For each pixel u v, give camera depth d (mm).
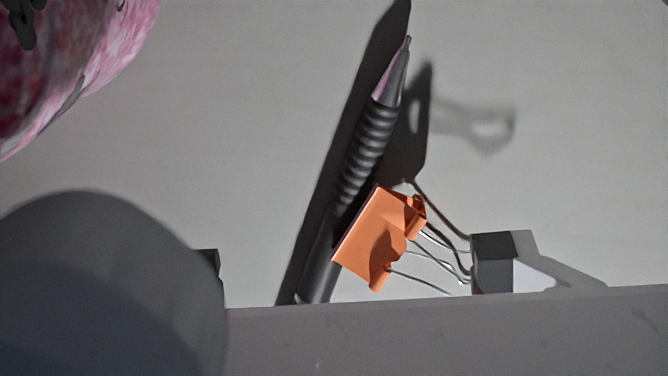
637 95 260
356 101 265
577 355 173
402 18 253
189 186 281
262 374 175
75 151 277
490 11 251
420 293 294
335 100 265
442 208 279
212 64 262
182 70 264
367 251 272
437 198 278
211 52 261
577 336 178
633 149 267
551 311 186
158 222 94
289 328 188
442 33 255
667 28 250
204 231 288
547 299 191
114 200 92
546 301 190
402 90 256
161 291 85
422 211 269
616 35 252
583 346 175
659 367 167
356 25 255
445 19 253
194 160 277
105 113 271
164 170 279
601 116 263
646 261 284
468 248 285
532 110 264
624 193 274
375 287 271
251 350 182
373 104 256
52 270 79
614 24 251
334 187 278
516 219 280
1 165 281
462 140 269
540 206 277
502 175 273
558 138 267
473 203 278
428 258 288
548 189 275
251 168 277
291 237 287
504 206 278
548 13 250
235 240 288
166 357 82
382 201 266
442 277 290
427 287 292
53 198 91
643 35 252
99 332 79
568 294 192
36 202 92
